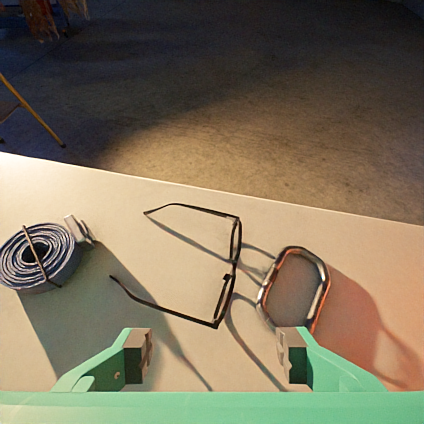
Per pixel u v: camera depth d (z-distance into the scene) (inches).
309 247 11.63
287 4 180.93
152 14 141.48
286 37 135.03
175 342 8.71
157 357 8.39
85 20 126.55
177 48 113.56
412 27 170.16
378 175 68.47
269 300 9.91
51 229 10.16
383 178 67.84
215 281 10.21
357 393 2.50
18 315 8.85
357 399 2.41
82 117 74.30
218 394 2.52
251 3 174.59
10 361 7.99
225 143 72.15
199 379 8.11
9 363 7.95
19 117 71.73
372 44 139.04
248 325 9.26
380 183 66.46
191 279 10.18
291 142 75.02
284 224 12.36
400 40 148.34
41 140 66.26
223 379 8.16
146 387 7.86
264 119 81.94
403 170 70.71
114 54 103.92
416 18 188.51
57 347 8.34
